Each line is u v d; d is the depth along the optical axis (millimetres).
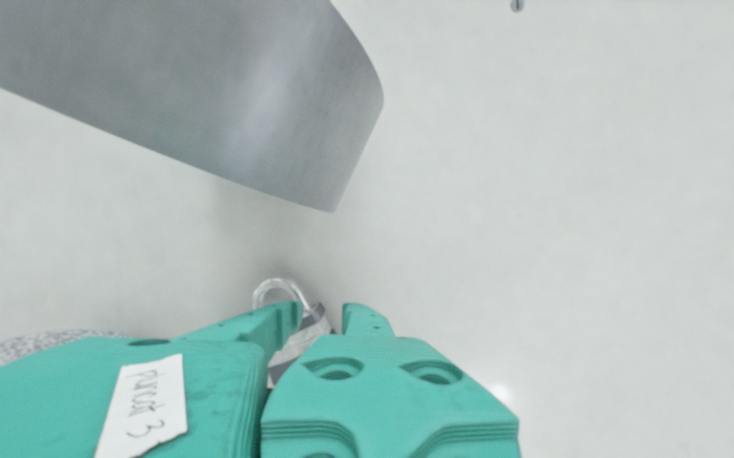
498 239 190
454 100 181
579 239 189
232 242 195
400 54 178
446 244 191
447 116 182
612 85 177
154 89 54
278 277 181
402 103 182
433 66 179
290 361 174
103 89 51
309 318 172
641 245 188
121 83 52
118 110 53
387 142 185
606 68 176
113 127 54
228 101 61
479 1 174
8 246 200
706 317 192
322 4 66
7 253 200
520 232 189
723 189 183
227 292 199
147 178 192
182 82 56
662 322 194
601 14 173
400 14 176
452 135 183
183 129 59
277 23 61
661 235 187
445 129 183
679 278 190
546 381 201
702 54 174
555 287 193
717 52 174
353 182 188
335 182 100
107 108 52
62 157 192
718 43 173
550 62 177
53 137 190
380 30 177
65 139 190
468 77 179
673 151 181
